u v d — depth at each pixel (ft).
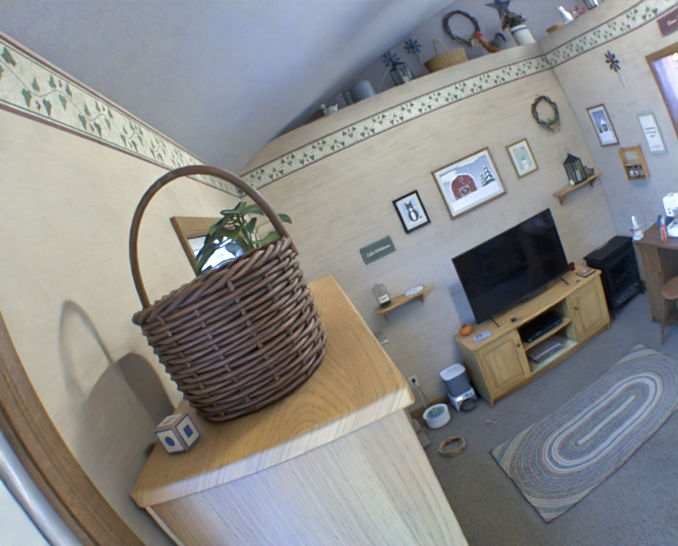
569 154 11.674
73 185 2.049
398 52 13.268
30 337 1.200
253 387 1.495
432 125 11.570
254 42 4.835
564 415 8.860
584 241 12.343
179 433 1.404
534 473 7.619
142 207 1.836
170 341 1.444
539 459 7.954
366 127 11.416
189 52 3.759
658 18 6.279
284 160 11.306
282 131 11.509
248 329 1.466
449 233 11.895
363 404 1.243
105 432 1.419
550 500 6.535
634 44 7.283
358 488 1.305
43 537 0.798
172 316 1.423
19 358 1.013
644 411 6.918
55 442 1.002
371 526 1.327
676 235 7.931
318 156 11.377
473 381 12.009
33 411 0.971
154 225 3.293
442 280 12.001
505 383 10.858
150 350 2.239
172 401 2.195
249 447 1.268
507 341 10.742
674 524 4.304
